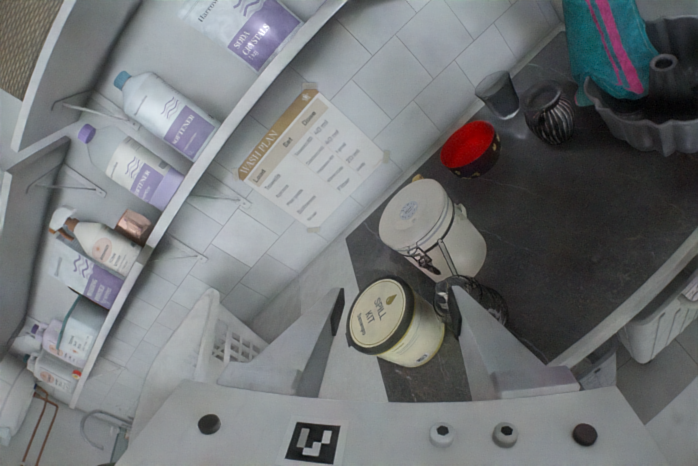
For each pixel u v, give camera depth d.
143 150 0.545
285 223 0.883
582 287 0.346
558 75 0.564
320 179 0.822
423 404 0.073
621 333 0.701
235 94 0.677
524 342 0.371
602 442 0.050
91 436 1.299
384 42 0.654
